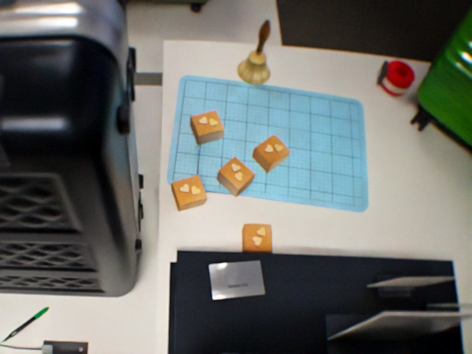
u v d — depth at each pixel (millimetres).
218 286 802
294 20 2358
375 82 1080
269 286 802
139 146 1127
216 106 1060
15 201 514
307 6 2389
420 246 958
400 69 1044
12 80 401
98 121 409
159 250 967
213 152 1025
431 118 978
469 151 1024
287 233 972
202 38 2104
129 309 1016
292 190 996
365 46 2306
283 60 1100
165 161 1024
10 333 995
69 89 398
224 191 998
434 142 1031
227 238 971
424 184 999
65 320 1012
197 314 791
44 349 981
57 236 609
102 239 616
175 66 1098
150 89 1174
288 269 810
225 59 1102
